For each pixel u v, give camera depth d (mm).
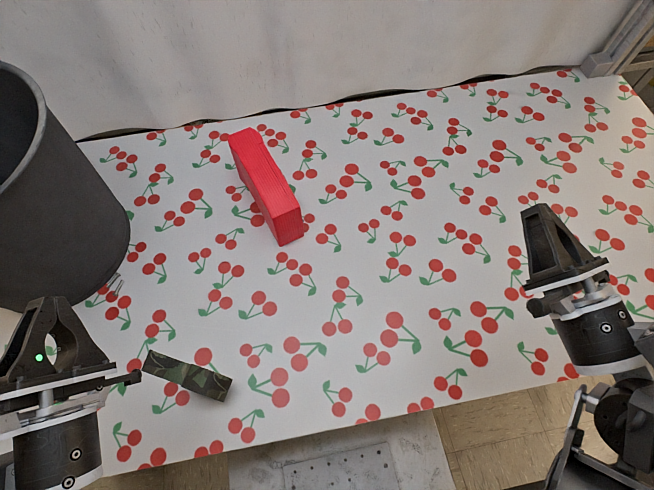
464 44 731
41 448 271
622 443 300
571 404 1230
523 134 752
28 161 405
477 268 623
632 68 1000
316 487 735
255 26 633
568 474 306
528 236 341
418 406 530
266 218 637
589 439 1184
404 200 687
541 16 713
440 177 709
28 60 612
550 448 1174
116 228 609
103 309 604
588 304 313
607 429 308
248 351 569
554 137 747
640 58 996
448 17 673
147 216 682
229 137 629
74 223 504
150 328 588
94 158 746
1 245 427
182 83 704
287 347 571
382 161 728
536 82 818
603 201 678
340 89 783
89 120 743
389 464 751
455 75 797
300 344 572
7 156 616
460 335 574
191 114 771
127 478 1160
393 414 526
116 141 765
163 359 566
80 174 509
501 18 712
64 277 537
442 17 673
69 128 739
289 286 615
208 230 666
